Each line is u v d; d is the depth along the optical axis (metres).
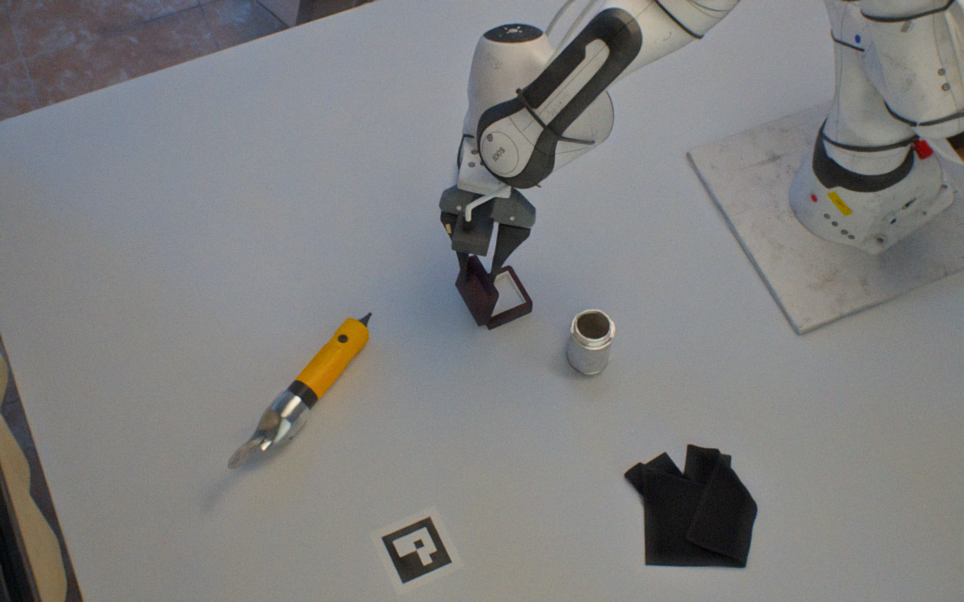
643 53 1.554
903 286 1.994
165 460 1.874
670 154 2.119
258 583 1.792
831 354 1.955
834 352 1.957
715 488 1.837
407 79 2.187
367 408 1.912
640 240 2.045
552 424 1.902
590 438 1.892
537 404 1.916
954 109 1.695
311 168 2.104
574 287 2.006
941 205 2.051
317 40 2.224
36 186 2.087
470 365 1.945
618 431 1.897
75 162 2.108
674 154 2.119
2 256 2.027
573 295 2.000
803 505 1.846
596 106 1.708
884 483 1.862
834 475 1.867
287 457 1.877
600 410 1.912
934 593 1.789
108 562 1.805
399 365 1.944
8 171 2.100
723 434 1.895
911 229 2.031
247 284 2.006
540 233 2.050
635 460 1.876
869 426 1.902
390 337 1.965
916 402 1.920
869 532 1.828
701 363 1.947
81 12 3.324
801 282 1.997
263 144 2.125
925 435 1.896
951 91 1.688
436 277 2.013
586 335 1.961
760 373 1.940
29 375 1.934
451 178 2.097
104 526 1.828
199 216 2.062
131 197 2.078
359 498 1.849
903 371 1.943
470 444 1.887
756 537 1.825
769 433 1.896
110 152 2.117
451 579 1.795
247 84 2.181
